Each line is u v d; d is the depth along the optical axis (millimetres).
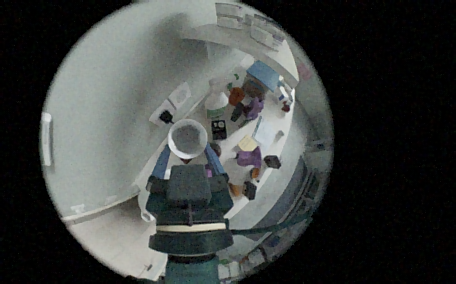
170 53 133
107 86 92
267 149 331
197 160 410
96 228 283
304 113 757
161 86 196
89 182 146
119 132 184
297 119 859
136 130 233
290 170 824
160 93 211
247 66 413
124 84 119
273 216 729
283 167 896
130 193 502
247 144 355
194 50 161
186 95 291
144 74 136
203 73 274
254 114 325
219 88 220
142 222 935
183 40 117
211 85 204
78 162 97
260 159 249
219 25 69
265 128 345
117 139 190
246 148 354
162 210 56
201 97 398
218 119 415
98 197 208
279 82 214
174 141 200
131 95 149
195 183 59
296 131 860
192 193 52
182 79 230
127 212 921
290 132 919
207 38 83
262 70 243
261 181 317
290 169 827
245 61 422
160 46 104
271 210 793
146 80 151
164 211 55
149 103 207
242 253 613
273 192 878
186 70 210
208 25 83
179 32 90
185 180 62
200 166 76
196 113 444
